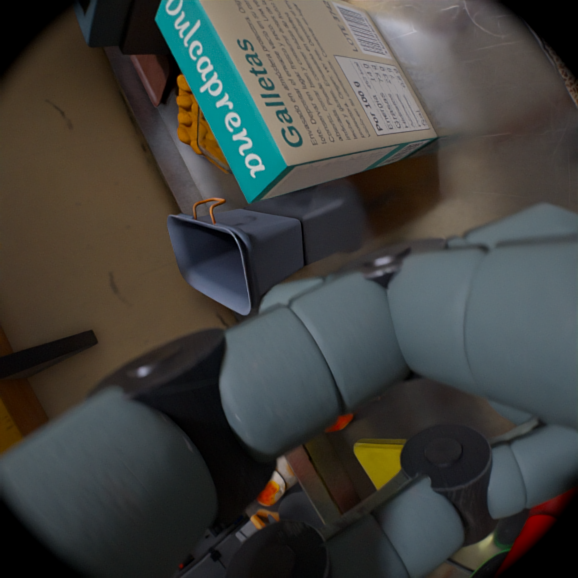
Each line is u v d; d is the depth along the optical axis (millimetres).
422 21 261
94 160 581
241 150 191
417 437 58
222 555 4249
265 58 181
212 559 4157
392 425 526
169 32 193
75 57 597
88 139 582
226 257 599
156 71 604
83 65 605
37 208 506
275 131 170
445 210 326
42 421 392
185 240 541
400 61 293
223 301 486
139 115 633
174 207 655
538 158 245
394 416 513
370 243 412
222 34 166
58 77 568
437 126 296
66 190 540
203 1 164
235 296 477
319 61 212
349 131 210
